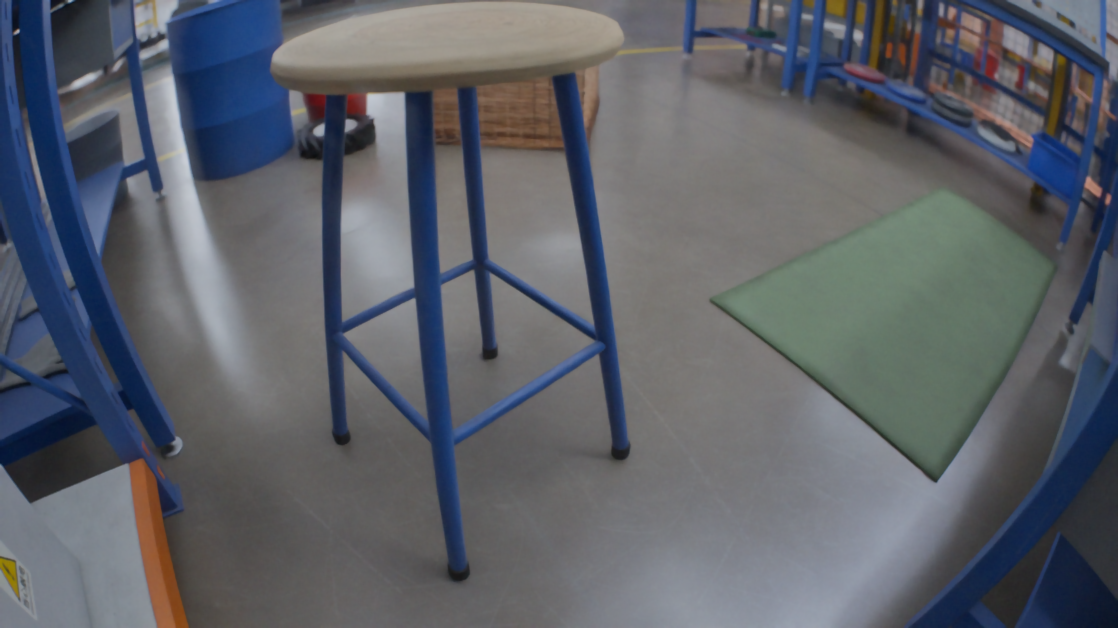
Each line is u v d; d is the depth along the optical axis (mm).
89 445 740
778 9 5454
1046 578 389
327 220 576
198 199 1451
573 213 1328
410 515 711
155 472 628
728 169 1563
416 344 971
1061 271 1255
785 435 815
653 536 691
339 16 4251
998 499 671
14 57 645
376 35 431
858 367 922
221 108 1417
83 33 758
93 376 511
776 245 1243
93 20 758
